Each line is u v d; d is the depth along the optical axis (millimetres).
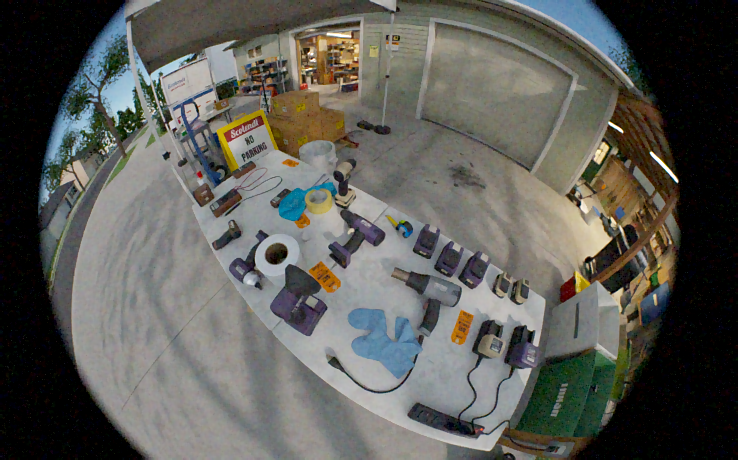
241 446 386
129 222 1531
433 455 439
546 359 738
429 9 1689
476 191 2086
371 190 1989
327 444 548
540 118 1971
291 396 770
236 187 892
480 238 1614
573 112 1288
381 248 682
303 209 786
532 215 1870
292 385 824
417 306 542
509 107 2310
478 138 3184
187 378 634
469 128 3179
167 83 2044
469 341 451
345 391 369
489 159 2726
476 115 2889
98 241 1094
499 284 542
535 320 452
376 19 2345
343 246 623
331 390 829
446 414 291
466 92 2699
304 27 3142
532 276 1306
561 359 595
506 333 446
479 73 2256
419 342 452
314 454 475
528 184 2367
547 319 988
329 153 1793
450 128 3470
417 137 2962
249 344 965
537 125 2099
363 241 699
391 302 552
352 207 810
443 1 1412
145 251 1277
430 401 337
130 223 1521
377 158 2418
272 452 424
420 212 1807
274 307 315
